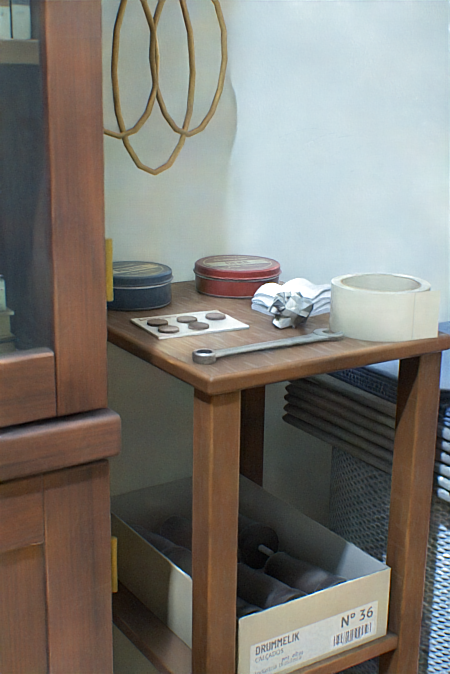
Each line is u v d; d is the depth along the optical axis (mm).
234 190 1229
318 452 1414
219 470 865
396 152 1362
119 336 967
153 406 1238
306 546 1165
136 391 1219
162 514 1251
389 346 938
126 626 1071
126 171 1141
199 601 910
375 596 1037
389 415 1125
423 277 1448
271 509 1219
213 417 848
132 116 1128
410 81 1345
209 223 1220
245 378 850
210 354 865
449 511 1094
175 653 1021
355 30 1274
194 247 1216
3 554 782
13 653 809
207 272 1119
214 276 1113
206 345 926
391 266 1407
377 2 1283
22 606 803
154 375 1228
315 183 1297
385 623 1056
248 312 1054
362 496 1178
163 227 1185
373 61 1302
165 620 1072
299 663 997
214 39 1164
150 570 1088
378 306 940
